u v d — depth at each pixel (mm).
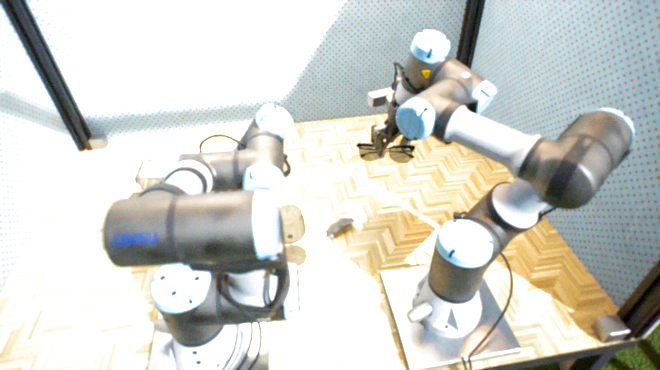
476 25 1184
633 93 701
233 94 1237
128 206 406
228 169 604
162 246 396
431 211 1009
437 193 1061
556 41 876
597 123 527
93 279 865
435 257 673
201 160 597
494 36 1119
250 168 598
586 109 813
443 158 1178
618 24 715
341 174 1128
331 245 929
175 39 1105
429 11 1174
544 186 496
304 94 1277
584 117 558
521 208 654
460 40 1239
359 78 1274
